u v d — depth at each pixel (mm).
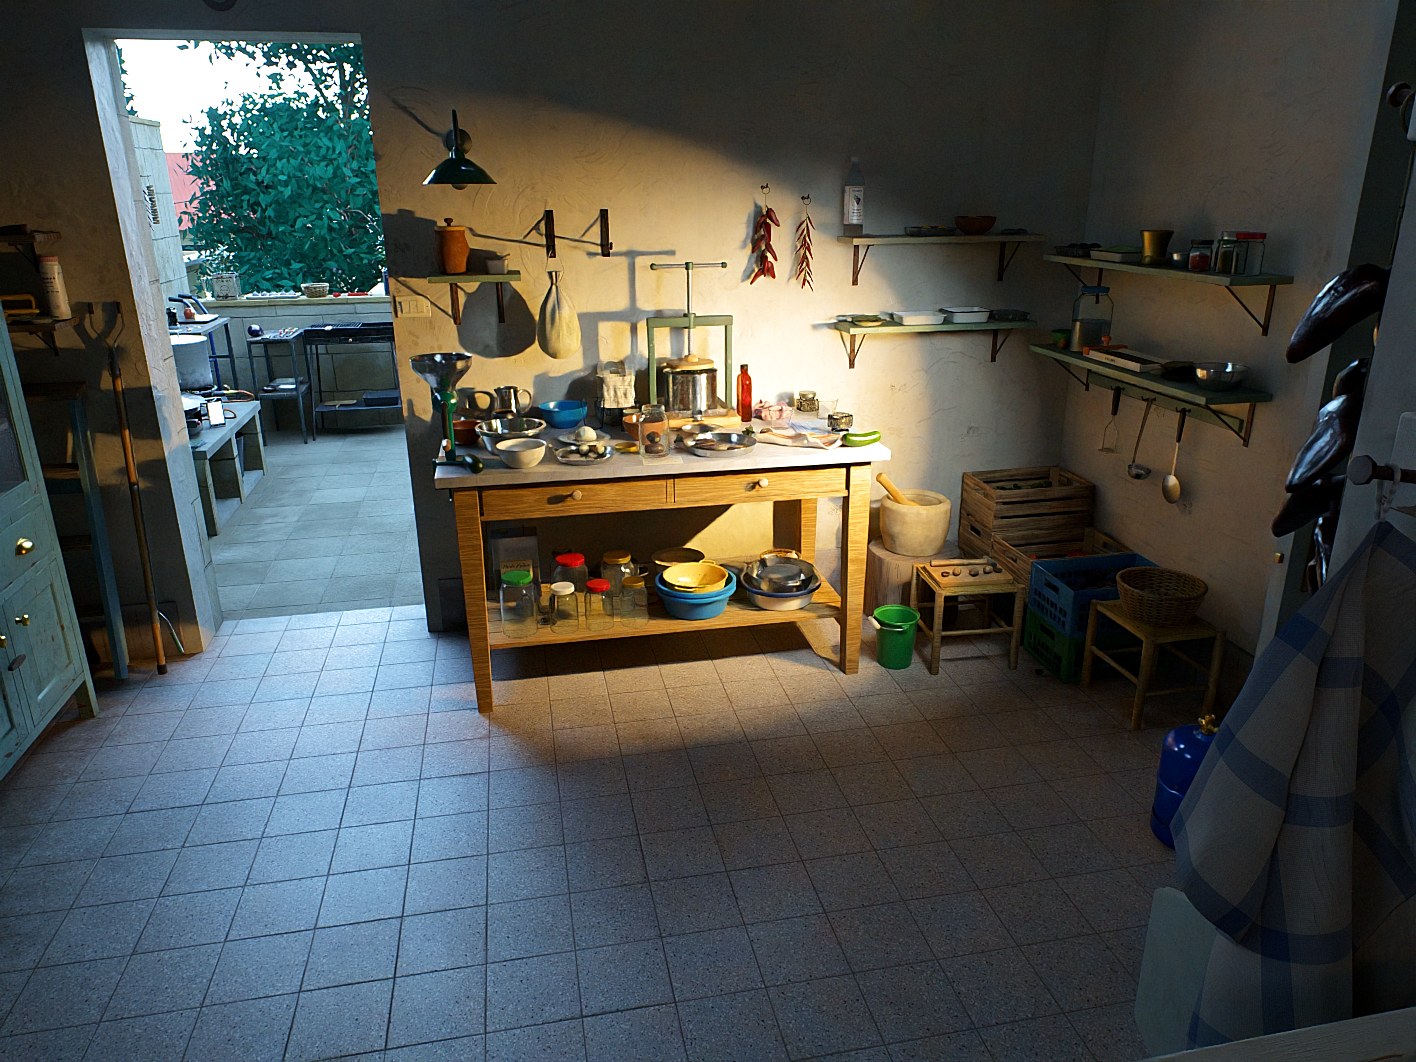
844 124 3755
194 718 3429
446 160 3222
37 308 3376
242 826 2850
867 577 4137
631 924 2462
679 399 3698
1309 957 645
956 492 4355
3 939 2430
